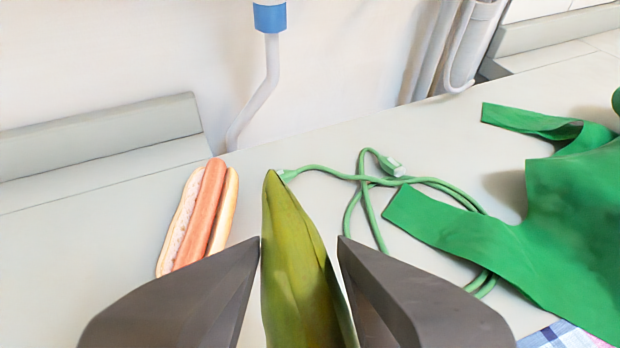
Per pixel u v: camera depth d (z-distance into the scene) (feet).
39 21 0.934
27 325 0.820
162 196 1.107
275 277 0.415
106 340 0.214
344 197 1.118
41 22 0.937
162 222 1.036
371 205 1.071
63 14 0.946
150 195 1.109
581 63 1.786
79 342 0.213
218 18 1.127
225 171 1.057
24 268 0.922
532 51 1.871
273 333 0.396
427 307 0.243
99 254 0.956
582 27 1.931
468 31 1.472
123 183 1.143
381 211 1.081
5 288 0.883
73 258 0.946
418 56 1.634
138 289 0.272
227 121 1.424
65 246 0.972
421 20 1.492
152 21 1.051
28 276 0.907
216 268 0.327
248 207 1.082
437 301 0.252
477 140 1.333
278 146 1.287
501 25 1.711
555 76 1.688
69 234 1.000
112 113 1.144
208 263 0.340
